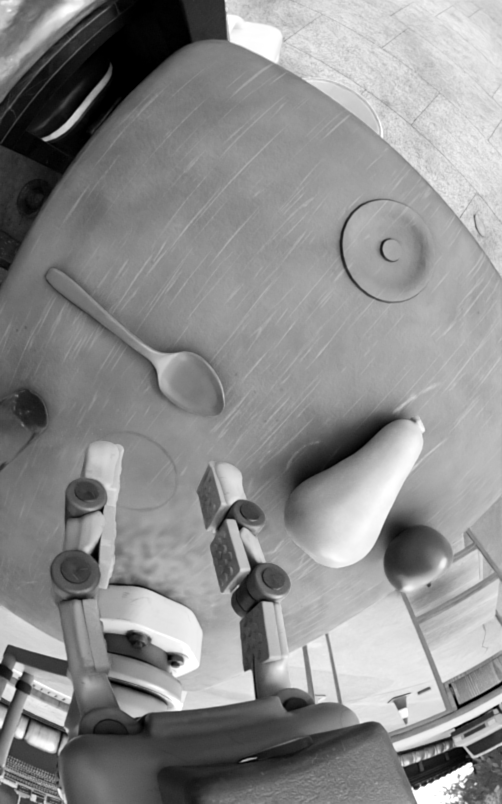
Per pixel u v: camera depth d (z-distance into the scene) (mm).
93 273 183
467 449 232
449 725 681
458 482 244
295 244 179
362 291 188
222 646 334
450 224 169
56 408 216
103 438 225
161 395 213
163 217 171
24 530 265
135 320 195
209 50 123
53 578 59
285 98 140
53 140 335
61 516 255
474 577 1303
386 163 156
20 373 206
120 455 105
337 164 158
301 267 184
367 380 210
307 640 332
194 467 234
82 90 271
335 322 196
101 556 71
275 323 197
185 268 184
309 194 167
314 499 193
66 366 205
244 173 162
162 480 238
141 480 238
